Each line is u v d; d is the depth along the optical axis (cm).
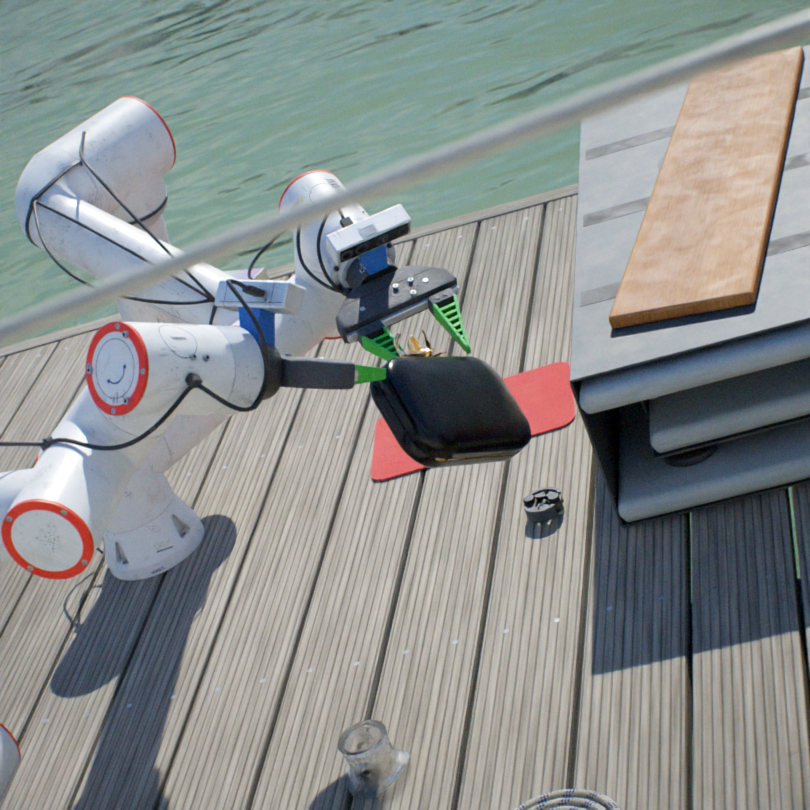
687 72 39.2
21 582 248.6
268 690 202.1
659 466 204.8
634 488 202.7
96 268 200.8
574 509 212.0
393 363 164.5
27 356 328.5
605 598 193.6
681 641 181.7
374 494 233.5
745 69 255.1
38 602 241.3
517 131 40.1
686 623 184.8
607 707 176.8
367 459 242.8
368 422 252.5
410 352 171.1
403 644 200.4
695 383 191.0
